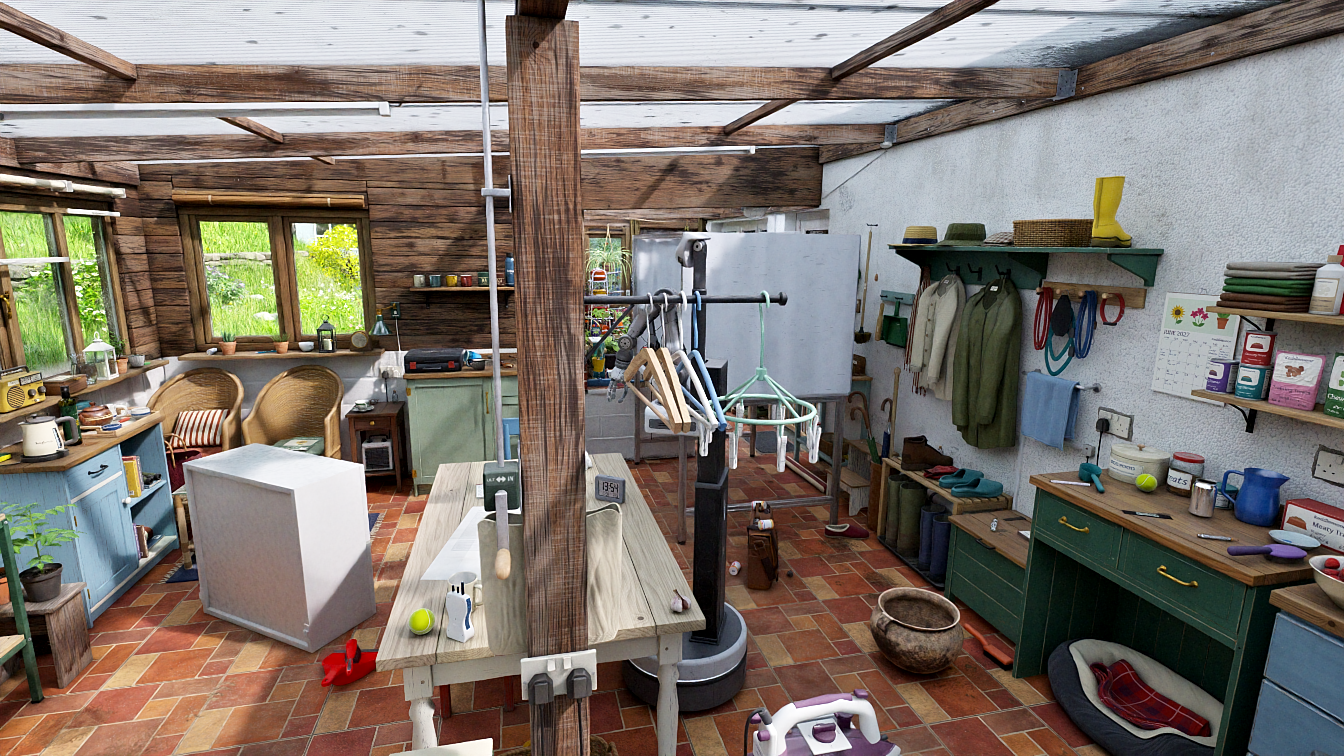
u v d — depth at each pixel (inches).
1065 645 103.68
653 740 93.48
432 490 107.01
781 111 141.13
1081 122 113.94
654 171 196.14
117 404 156.62
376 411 180.40
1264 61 86.12
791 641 117.22
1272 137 85.53
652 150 153.30
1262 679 74.95
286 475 112.60
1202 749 82.69
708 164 199.51
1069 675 99.24
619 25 77.83
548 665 49.56
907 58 100.95
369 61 87.22
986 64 107.71
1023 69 111.28
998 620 117.08
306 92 87.47
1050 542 99.44
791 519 169.38
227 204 173.40
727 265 142.43
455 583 73.17
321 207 178.71
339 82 88.14
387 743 92.36
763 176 204.25
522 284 44.18
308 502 108.92
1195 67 93.32
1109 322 107.30
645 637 73.31
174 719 96.50
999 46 96.73
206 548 121.10
